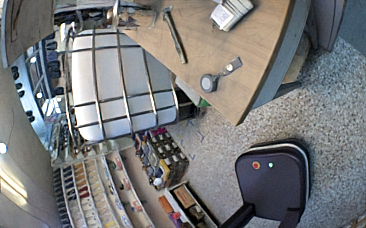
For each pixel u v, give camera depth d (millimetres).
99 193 1649
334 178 434
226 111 216
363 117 287
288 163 531
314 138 589
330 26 201
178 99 1220
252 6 129
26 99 1465
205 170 1562
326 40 330
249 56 165
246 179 764
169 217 1664
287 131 749
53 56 2545
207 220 1513
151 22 356
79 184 1630
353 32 243
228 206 1315
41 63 2844
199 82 256
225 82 207
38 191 818
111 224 1312
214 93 230
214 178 1449
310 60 548
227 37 185
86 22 5380
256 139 962
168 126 2132
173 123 1275
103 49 898
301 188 458
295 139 628
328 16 163
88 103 784
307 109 620
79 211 1243
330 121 494
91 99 818
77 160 1920
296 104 678
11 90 679
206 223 1553
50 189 1183
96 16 1833
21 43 116
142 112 1002
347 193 303
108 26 384
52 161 1579
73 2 956
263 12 129
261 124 912
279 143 702
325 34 285
